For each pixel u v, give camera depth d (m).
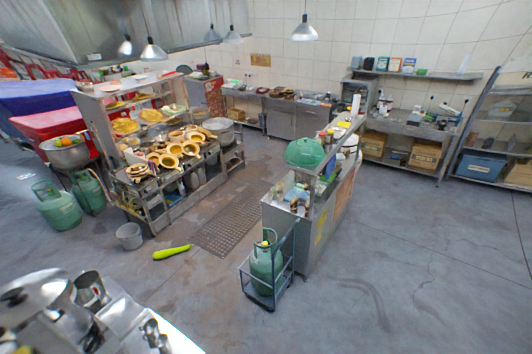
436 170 4.099
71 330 1.337
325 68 4.720
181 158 3.503
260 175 4.457
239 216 3.645
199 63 6.257
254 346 2.324
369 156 4.497
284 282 2.512
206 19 2.904
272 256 2.087
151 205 3.210
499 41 3.530
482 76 3.532
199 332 2.433
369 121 4.128
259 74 5.507
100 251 3.242
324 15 4.345
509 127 3.823
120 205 3.348
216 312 2.573
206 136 3.908
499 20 3.473
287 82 5.243
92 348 1.447
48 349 1.036
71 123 4.194
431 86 4.012
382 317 2.497
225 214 3.681
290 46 4.881
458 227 3.392
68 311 1.301
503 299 2.692
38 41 2.188
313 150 2.133
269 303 2.517
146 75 3.841
